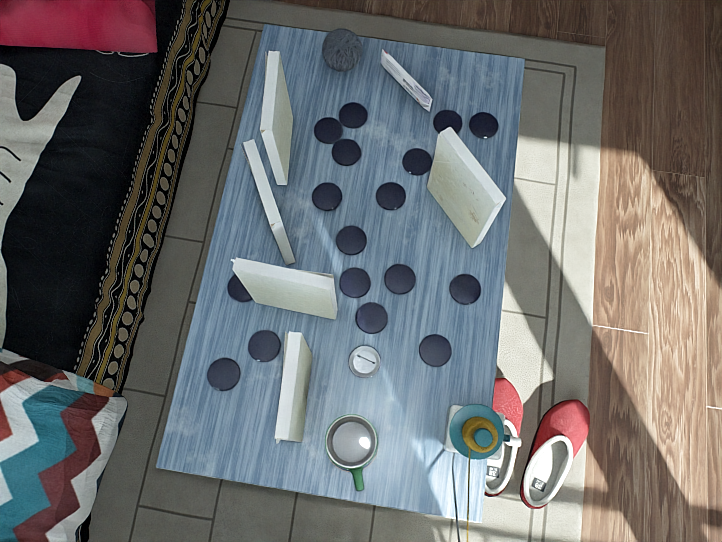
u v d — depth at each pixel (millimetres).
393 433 1026
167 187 1513
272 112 967
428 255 1118
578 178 1654
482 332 1076
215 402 1041
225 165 1668
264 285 947
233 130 1700
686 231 1613
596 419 1473
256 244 1125
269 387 1048
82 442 999
